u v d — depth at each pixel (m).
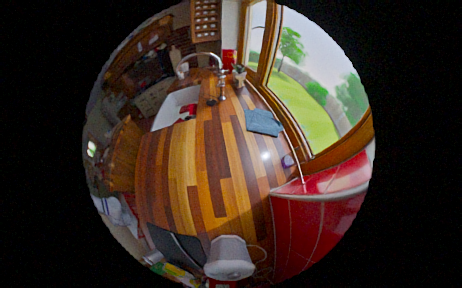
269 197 0.223
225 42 0.430
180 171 0.262
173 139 0.322
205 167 0.275
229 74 0.703
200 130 0.345
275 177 0.259
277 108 0.371
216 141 0.322
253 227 0.175
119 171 0.293
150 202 0.182
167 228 0.142
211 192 0.237
